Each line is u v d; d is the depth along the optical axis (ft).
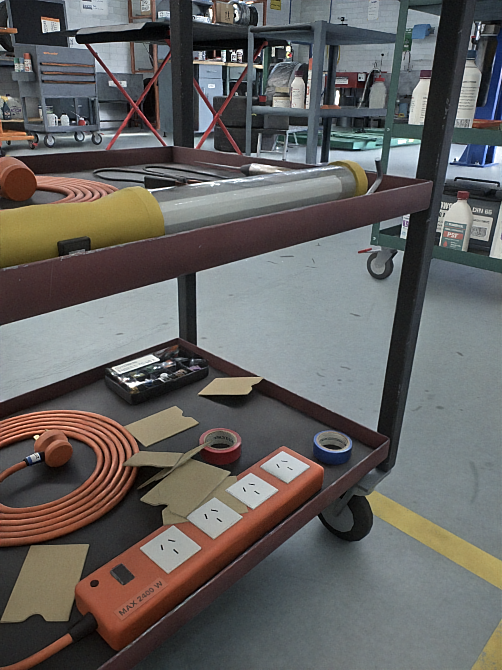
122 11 26.233
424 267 2.037
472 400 3.881
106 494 2.063
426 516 2.806
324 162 10.700
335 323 5.102
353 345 4.671
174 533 1.757
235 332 4.859
